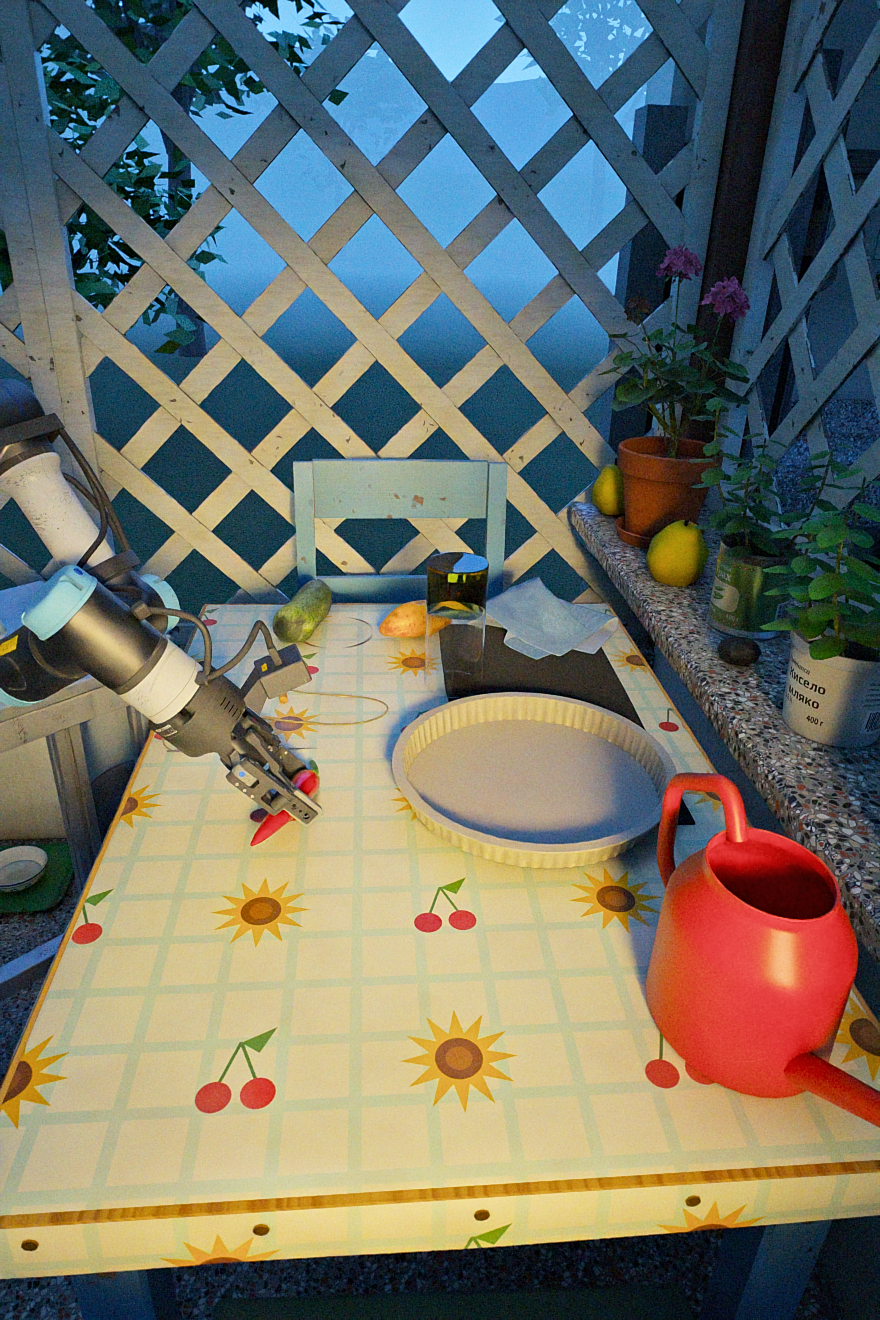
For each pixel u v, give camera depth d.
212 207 1.437
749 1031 0.546
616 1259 1.172
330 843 0.790
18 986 1.412
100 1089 0.560
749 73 1.361
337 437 1.619
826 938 0.535
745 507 1.028
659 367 1.320
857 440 2.242
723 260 1.484
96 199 1.411
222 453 1.615
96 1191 0.502
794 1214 0.539
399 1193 0.508
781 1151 0.537
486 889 0.741
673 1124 0.551
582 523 1.578
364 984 0.645
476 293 1.524
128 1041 0.594
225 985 0.640
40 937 1.659
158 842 0.783
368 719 0.989
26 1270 0.498
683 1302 0.721
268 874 0.750
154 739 0.937
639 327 1.580
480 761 0.909
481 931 0.697
